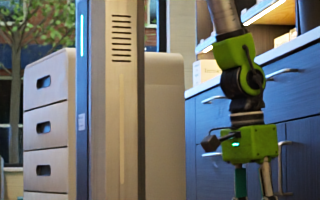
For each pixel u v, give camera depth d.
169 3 5.124
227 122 3.016
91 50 1.642
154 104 2.569
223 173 3.066
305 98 2.206
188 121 3.689
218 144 1.485
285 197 2.360
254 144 1.489
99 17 1.640
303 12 2.408
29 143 2.852
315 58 2.133
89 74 1.645
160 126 2.571
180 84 2.614
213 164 3.221
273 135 1.513
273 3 3.087
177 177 2.578
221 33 1.527
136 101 1.641
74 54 2.492
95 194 1.613
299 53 2.255
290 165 2.321
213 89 3.232
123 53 1.641
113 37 1.636
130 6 1.654
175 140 2.587
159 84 2.586
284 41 3.473
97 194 1.611
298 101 2.261
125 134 1.627
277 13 3.379
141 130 1.652
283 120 2.387
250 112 1.516
